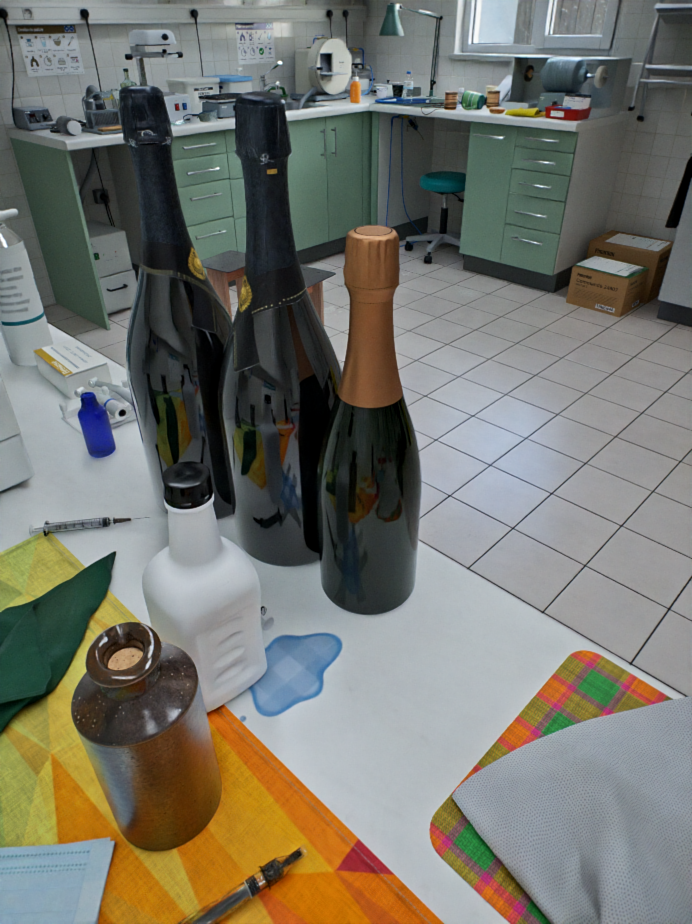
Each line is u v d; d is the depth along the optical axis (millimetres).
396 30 3766
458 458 2345
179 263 544
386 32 3771
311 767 447
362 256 407
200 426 597
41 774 443
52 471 744
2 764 449
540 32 3744
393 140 4188
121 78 3450
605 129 3424
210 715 480
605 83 3480
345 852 400
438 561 617
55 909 369
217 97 3382
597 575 1849
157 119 489
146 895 381
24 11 2987
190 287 554
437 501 2137
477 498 2149
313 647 533
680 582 1824
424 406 2662
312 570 607
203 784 392
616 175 3734
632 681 502
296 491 555
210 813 412
